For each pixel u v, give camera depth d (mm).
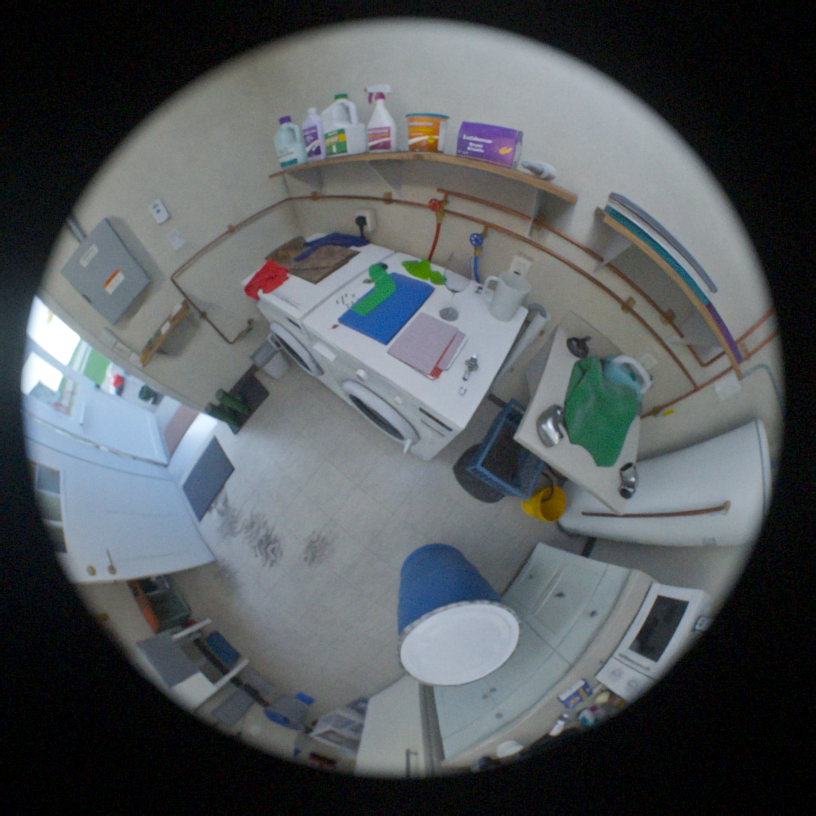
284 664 595
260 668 507
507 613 413
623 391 483
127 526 402
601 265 384
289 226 1083
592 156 160
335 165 605
